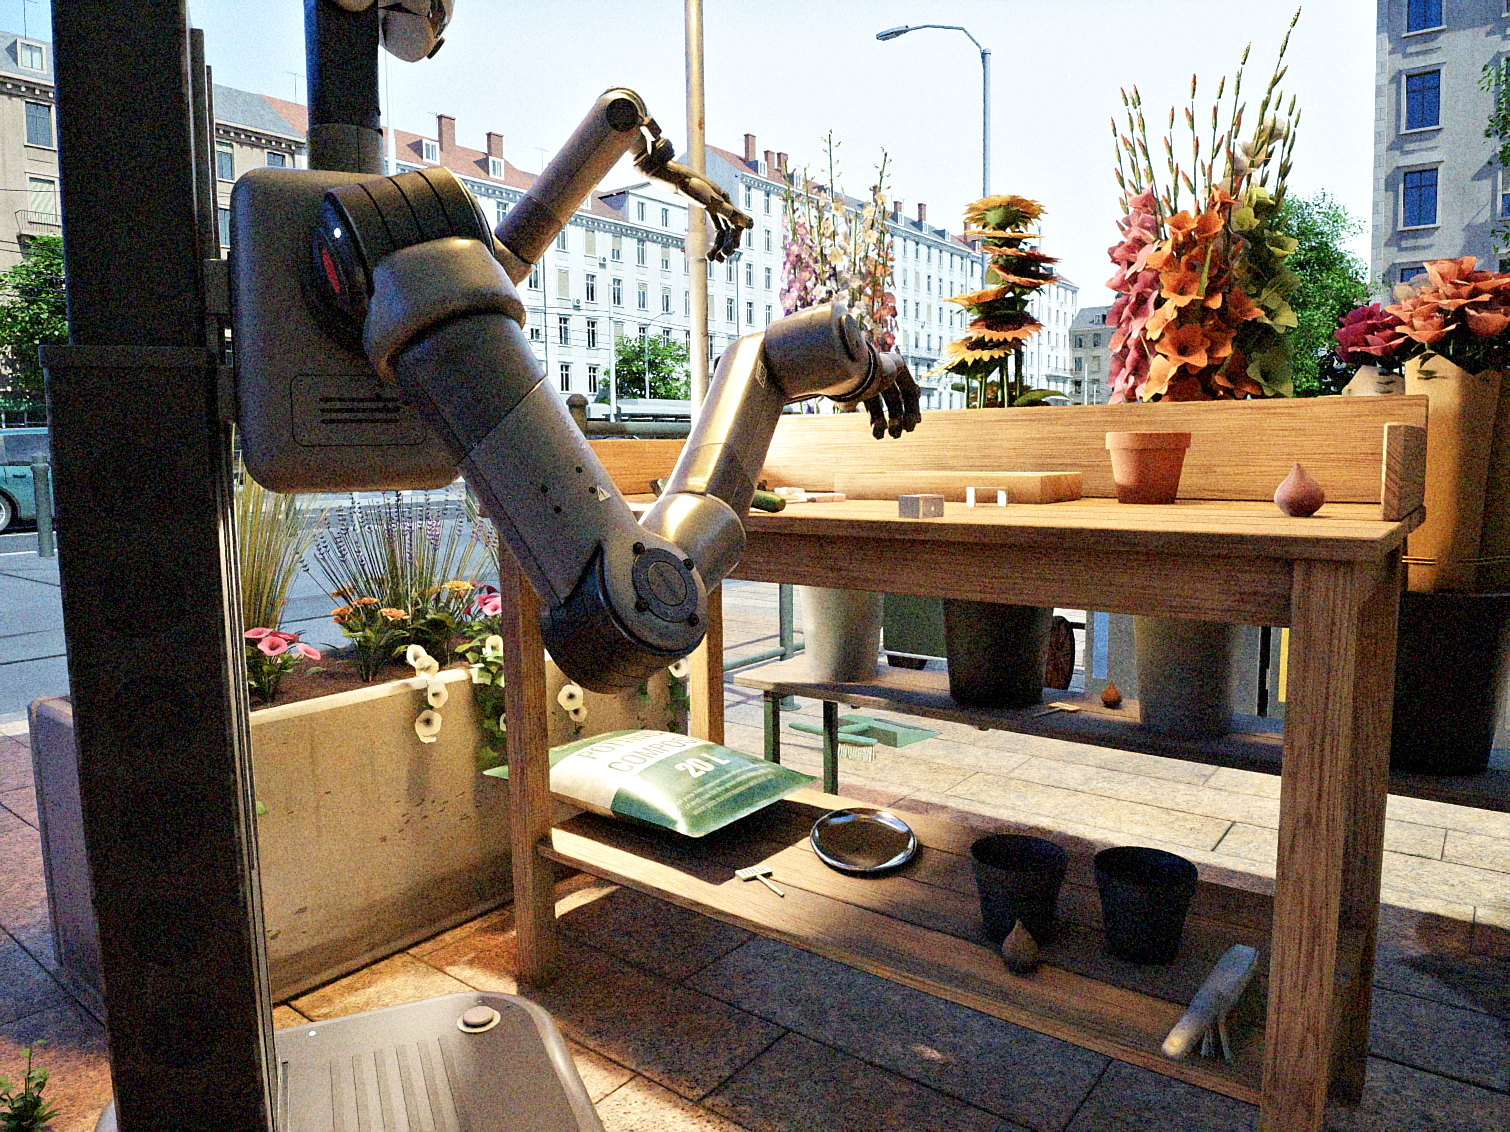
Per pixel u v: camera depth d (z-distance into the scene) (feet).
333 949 5.410
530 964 5.372
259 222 2.350
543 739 5.314
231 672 2.603
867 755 9.240
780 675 6.713
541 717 5.296
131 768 2.446
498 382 2.088
